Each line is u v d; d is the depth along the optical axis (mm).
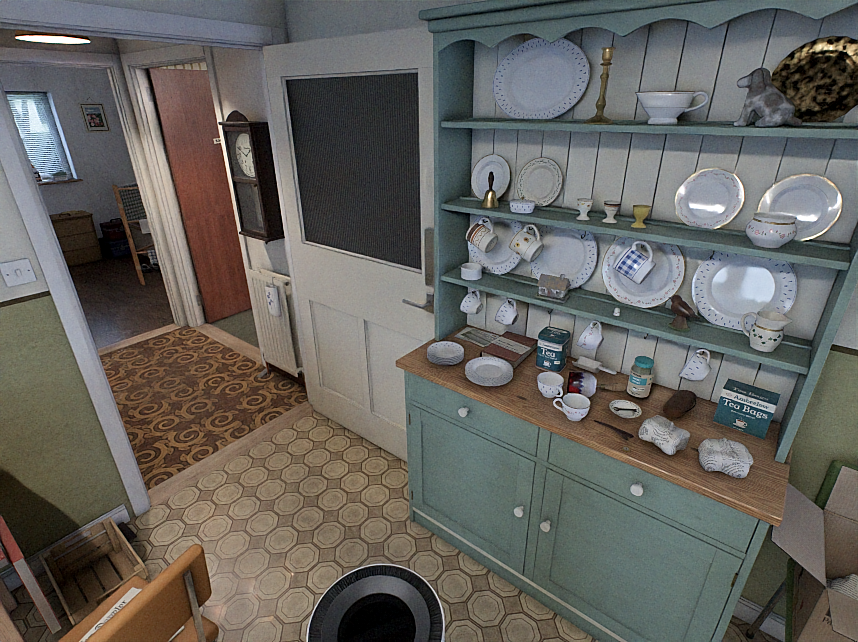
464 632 1744
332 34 2065
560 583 1726
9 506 1839
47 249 1709
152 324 4204
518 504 1710
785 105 1068
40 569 1973
